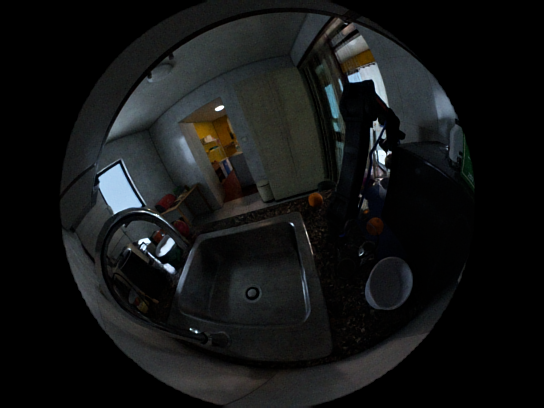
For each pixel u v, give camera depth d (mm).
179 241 213
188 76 916
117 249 599
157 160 1938
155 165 1879
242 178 3101
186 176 2309
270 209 596
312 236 399
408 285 111
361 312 158
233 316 367
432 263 76
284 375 69
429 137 179
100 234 55
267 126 1514
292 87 1197
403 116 300
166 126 1677
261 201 2443
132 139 1242
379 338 74
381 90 880
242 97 1273
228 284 506
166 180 2162
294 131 1548
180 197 1985
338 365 59
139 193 1444
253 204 2449
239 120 1793
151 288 303
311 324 185
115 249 572
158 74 474
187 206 2628
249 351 153
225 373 62
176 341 149
